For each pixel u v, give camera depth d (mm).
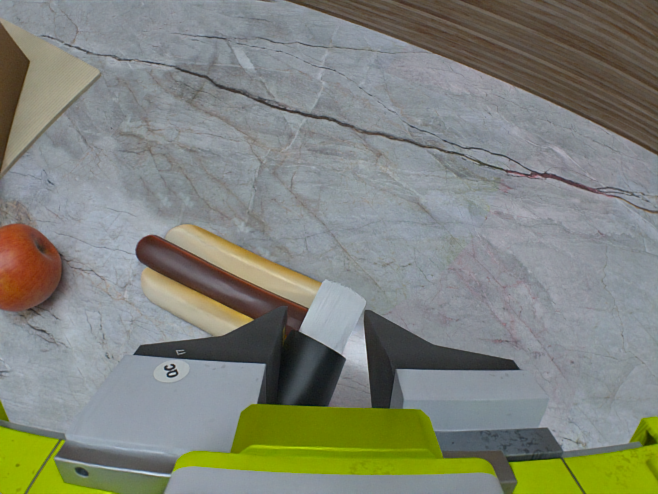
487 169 326
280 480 51
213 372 88
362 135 334
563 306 284
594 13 263
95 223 295
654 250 304
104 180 309
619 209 318
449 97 354
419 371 93
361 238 299
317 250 294
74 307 270
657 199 324
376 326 131
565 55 308
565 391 261
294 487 50
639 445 86
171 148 323
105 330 265
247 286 244
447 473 54
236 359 97
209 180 312
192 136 328
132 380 82
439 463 56
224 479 51
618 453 79
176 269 240
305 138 331
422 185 318
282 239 296
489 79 365
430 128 340
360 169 321
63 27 378
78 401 246
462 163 327
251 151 324
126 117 334
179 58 361
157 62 359
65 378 251
